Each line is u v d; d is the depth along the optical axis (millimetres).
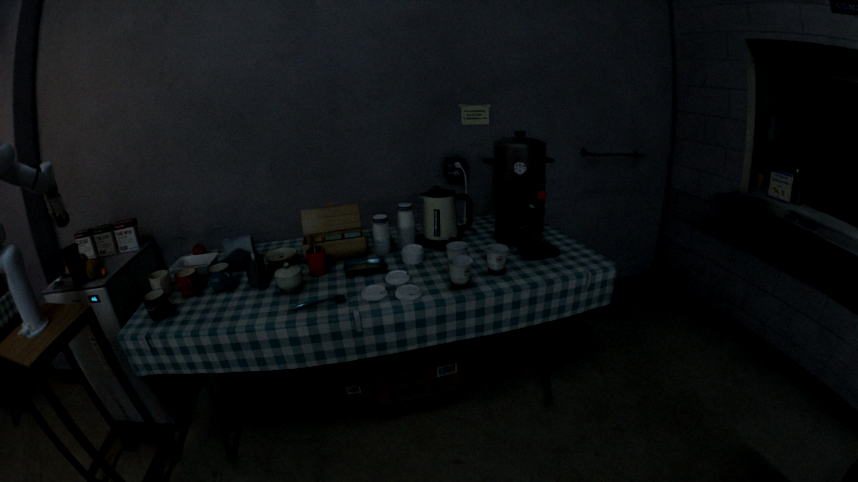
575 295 1166
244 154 1452
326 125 1515
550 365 1729
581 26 1627
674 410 1261
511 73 1642
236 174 1473
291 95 1420
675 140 2048
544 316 1160
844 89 2038
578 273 1154
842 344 798
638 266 2394
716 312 1828
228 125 1382
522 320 1136
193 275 1059
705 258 1924
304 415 1442
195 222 1485
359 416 1457
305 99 1445
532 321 1152
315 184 1598
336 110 1502
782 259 1287
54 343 560
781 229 1284
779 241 1305
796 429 820
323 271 1217
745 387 1232
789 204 1387
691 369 1490
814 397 918
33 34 690
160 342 829
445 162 1714
